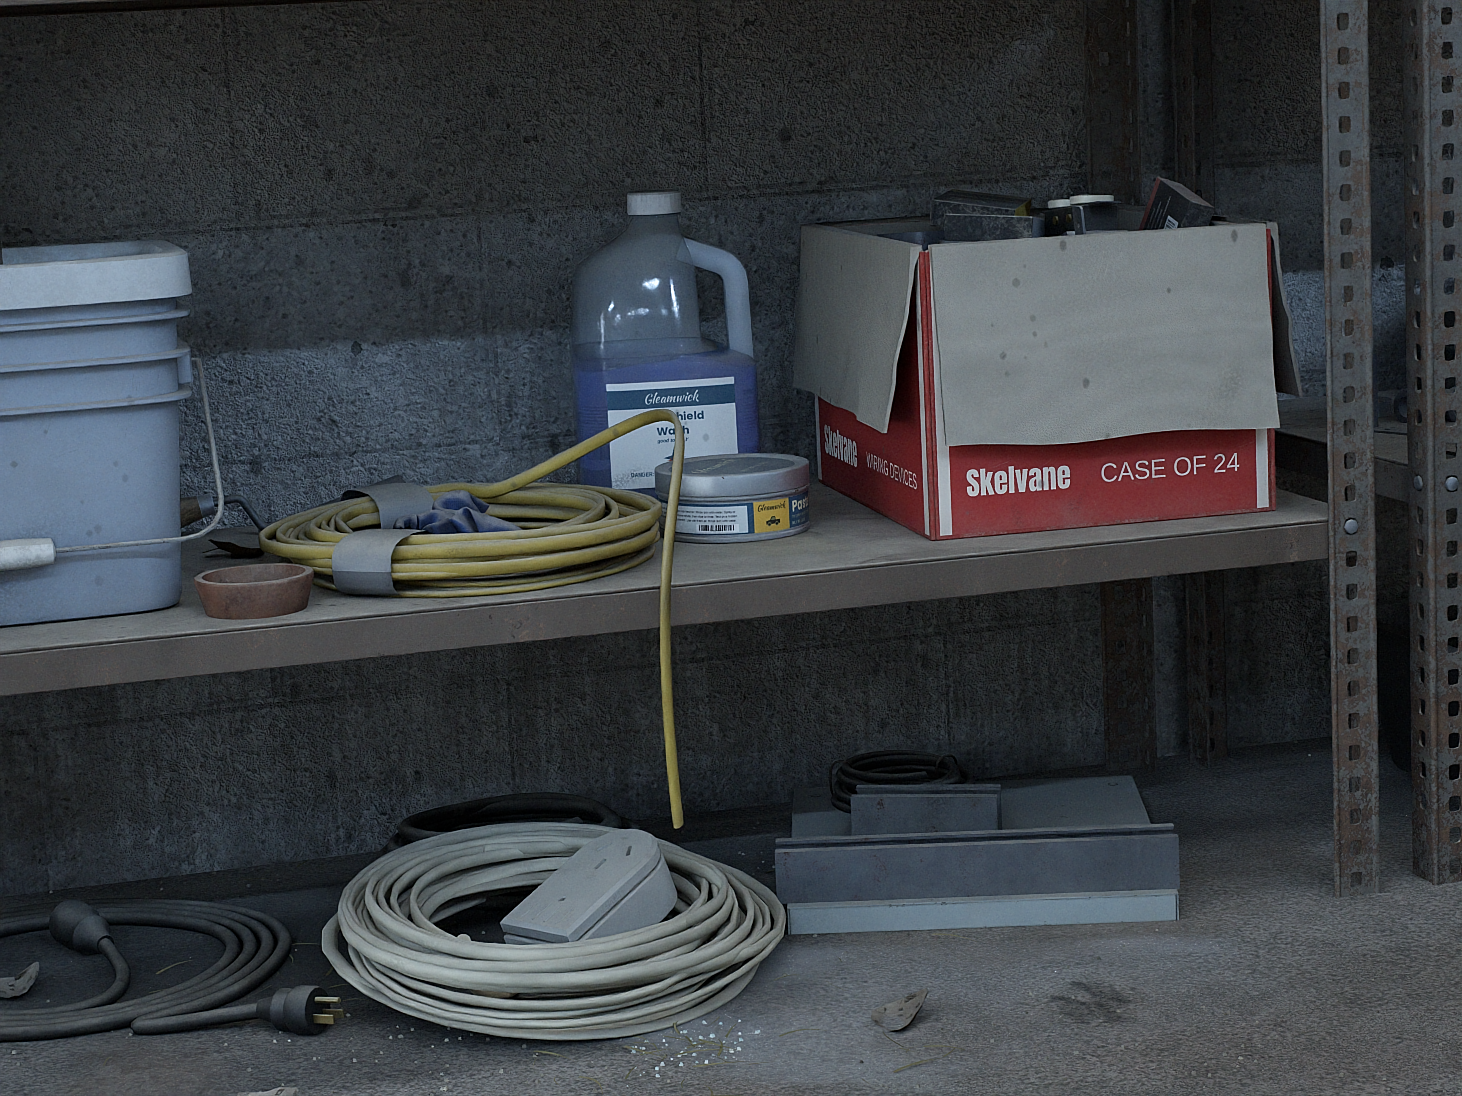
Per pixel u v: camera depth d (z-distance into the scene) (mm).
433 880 2278
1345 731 2337
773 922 2367
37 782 2546
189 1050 2131
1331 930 2275
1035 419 2277
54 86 2466
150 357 2109
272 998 2152
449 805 2559
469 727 2642
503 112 2571
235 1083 2058
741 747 2714
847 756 2744
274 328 2545
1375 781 2348
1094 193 2702
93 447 2117
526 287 2598
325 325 2556
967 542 2280
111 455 2122
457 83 2557
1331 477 2300
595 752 2677
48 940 2416
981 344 2265
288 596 2120
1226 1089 1952
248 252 2529
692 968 2156
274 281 2539
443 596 2156
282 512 2569
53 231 2484
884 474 2405
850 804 2616
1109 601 2765
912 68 2665
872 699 2742
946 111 2680
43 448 2107
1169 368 2293
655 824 2679
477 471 2611
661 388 2448
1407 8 2292
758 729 2716
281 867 2599
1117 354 2283
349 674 2606
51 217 2481
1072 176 2722
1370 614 2328
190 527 2550
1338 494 2306
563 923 2208
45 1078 2087
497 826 2382
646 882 2255
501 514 2381
